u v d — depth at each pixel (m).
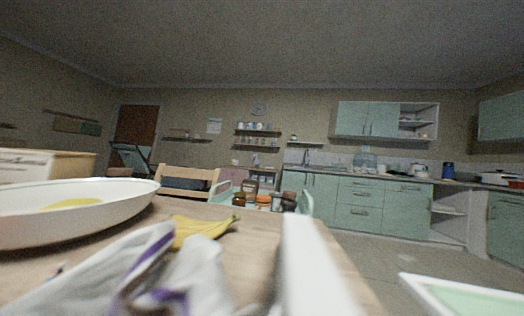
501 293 0.195
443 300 0.175
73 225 0.199
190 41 1.460
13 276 0.169
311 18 1.124
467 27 1.093
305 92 2.104
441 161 1.773
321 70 1.742
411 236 1.294
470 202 1.261
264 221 0.374
